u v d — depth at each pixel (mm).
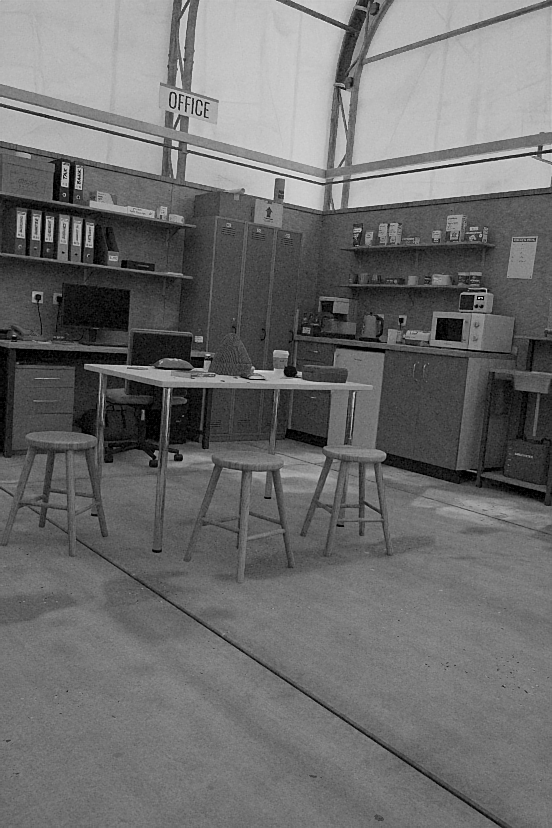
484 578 3142
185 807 1509
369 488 4778
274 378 3629
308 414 6325
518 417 5384
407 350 5422
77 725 1774
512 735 1894
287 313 6361
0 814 1443
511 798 1630
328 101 7387
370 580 2994
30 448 3047
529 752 1821
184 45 6350
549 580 3188
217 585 2793
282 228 6202
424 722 1922
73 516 2997
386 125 6927
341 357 6010
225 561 3081
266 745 1756
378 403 5691
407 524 3940
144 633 2318
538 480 4858
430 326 6019
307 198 7397
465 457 5173
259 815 1503
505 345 5330
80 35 5796
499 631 2574
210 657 2191
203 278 5928
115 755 1666
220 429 6100
